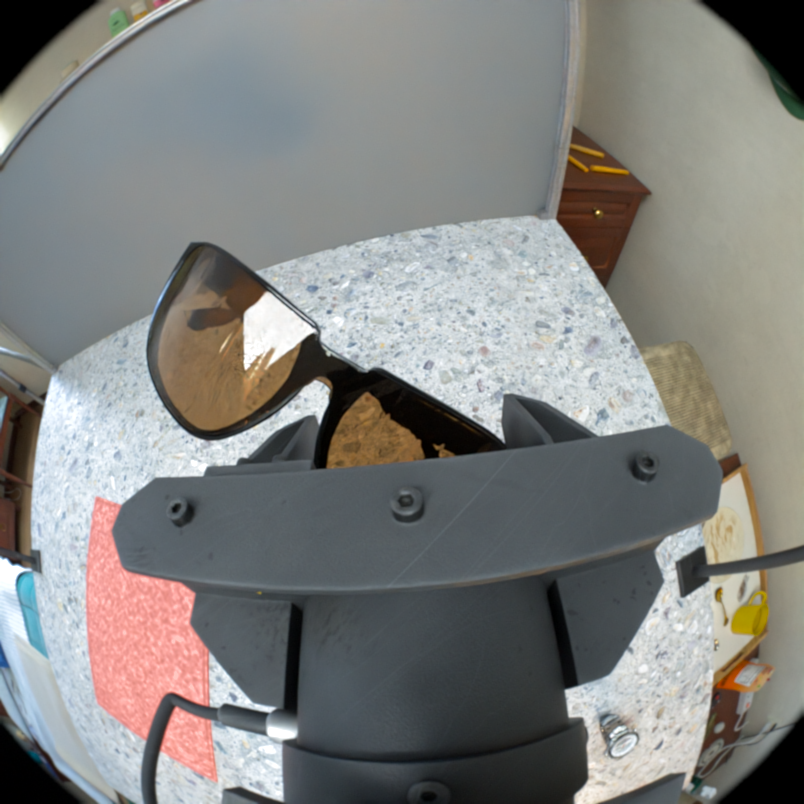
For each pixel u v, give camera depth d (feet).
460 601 0.172
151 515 0.168
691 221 2.127
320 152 1.519
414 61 1.086
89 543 1.510
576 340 1.695
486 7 0.748
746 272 1.660
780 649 0.917
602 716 0.929
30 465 5.040
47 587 1.387
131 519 0.166
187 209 1.583
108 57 0.433
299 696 0.167
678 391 2.259
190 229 1.716
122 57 0.499
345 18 0.796
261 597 0.224
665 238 2.619
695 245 2.210
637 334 3.702
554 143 1.578
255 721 0.181
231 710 0.187
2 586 1.918
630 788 0.592
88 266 1.588
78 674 1.097
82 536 1.547
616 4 0.868
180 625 1.300
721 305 2.121
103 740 0.831
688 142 1.609
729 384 2.235
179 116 1.037
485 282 1.906
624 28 1.149
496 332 1.763
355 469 0.183
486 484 0.166
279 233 1.958
